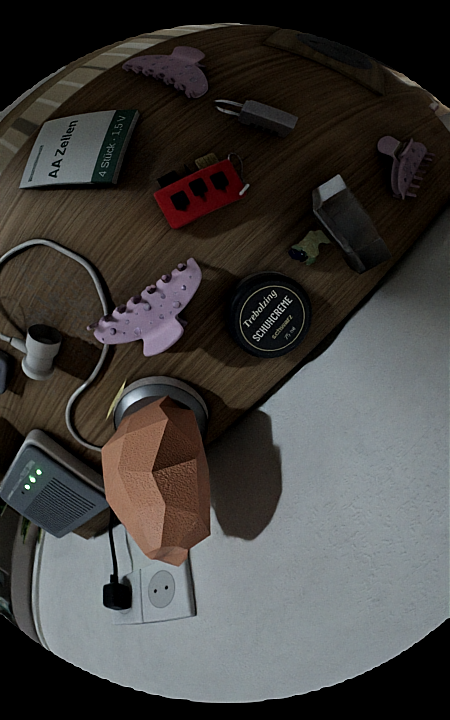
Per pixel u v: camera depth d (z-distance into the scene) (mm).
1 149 556
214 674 109
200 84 144
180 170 204
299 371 315
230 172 198
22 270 215
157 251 234
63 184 184
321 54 119
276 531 206
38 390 272
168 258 238
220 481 297
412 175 197
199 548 250
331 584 139
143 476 178
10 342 242
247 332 252
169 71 130
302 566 166
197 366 288
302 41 99
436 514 118
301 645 107
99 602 280
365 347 258
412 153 182
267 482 250
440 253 231
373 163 213
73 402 285
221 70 151
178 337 219
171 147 192
